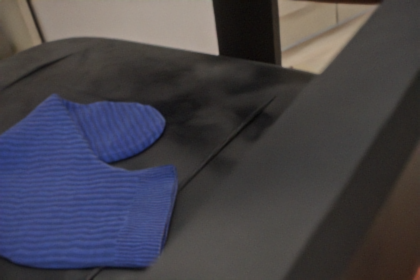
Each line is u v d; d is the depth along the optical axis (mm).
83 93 453
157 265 71
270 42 561
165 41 1343
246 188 79
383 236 82
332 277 69
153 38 1320
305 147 84
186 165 342
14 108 453
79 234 297
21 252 294
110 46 554
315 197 74
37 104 451
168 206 304
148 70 482
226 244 71
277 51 569
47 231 305
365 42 107
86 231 298
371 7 1781
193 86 439
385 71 97
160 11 1298
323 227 70
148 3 1271
